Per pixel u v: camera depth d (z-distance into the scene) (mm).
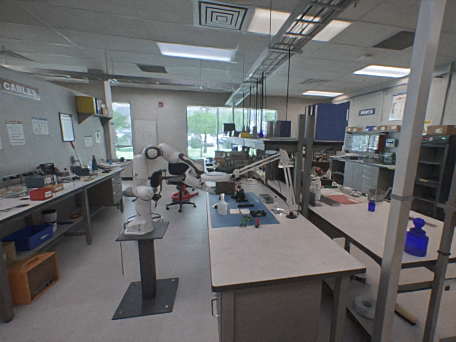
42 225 2632
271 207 1992
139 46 3420
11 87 2603
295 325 1192
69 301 1919
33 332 1627
